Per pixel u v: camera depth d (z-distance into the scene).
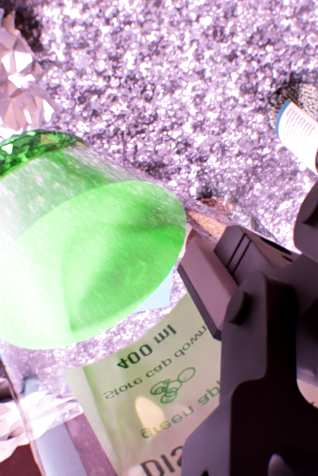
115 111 0.587
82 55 0.554
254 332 0.122
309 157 0.596
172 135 0.617
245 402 0.108
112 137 0.597
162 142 0.617
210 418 0.110
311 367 0.127
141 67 0.577
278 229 0.713
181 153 0.629
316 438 0.110
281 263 0.144
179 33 0.576
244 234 0.156
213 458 0.105
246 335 0.124
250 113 0.636
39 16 0.528
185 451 0.113
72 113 0.574
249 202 0.683
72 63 0.554
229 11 0.583
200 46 0.588
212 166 0.648
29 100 0.490
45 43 0.539
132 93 0.585
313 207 0.117
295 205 0.706
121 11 0.549
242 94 0.624
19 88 0.472
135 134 0.604
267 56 0.616
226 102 0.622
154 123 0.605
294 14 0.606
